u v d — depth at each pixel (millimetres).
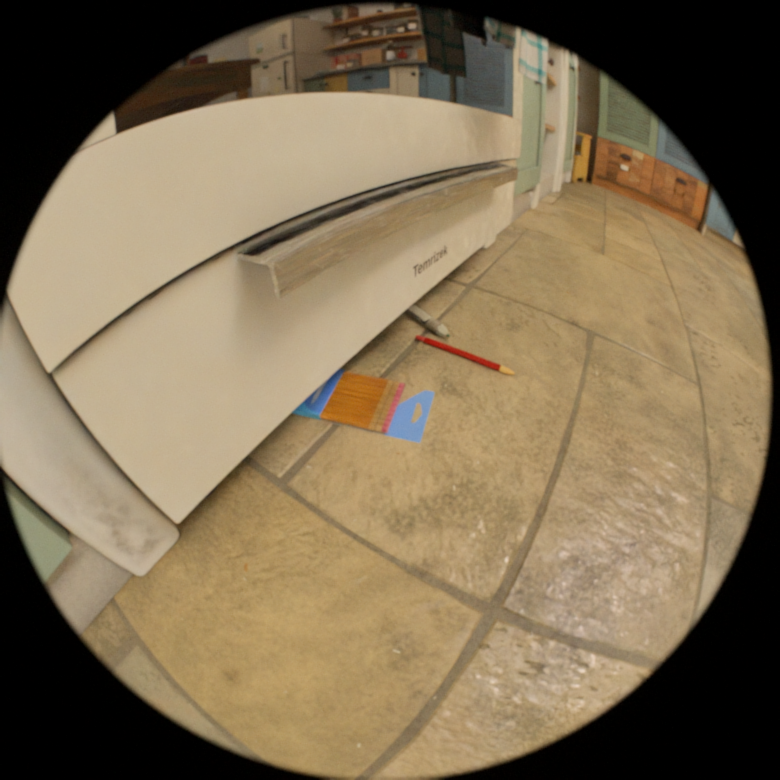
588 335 502
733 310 638
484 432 373
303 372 281
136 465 168
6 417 106
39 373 127
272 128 147
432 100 246
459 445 362
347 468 347
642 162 1499
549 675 185
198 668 192
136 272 126
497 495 317
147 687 162
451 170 350
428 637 226
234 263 182
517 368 444
